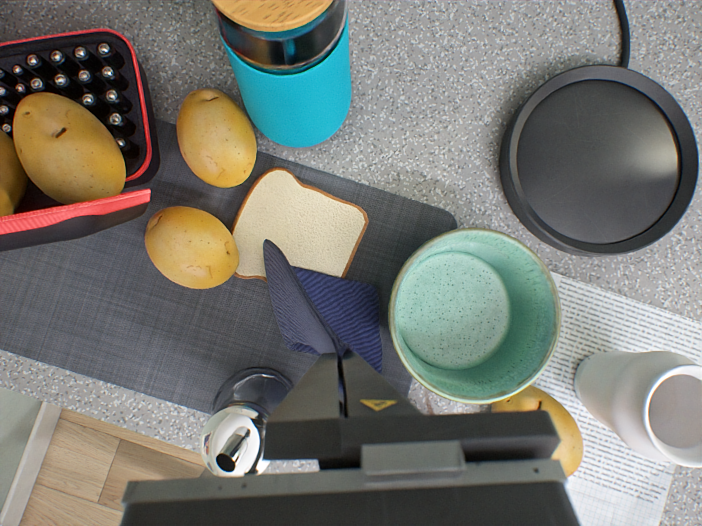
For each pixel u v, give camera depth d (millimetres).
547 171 426
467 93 444
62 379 421
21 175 353
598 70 427
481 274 424
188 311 425
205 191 432
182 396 421
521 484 101
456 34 447
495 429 106
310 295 410
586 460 427
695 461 321
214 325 425
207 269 374
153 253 381
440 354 418
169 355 423
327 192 434
